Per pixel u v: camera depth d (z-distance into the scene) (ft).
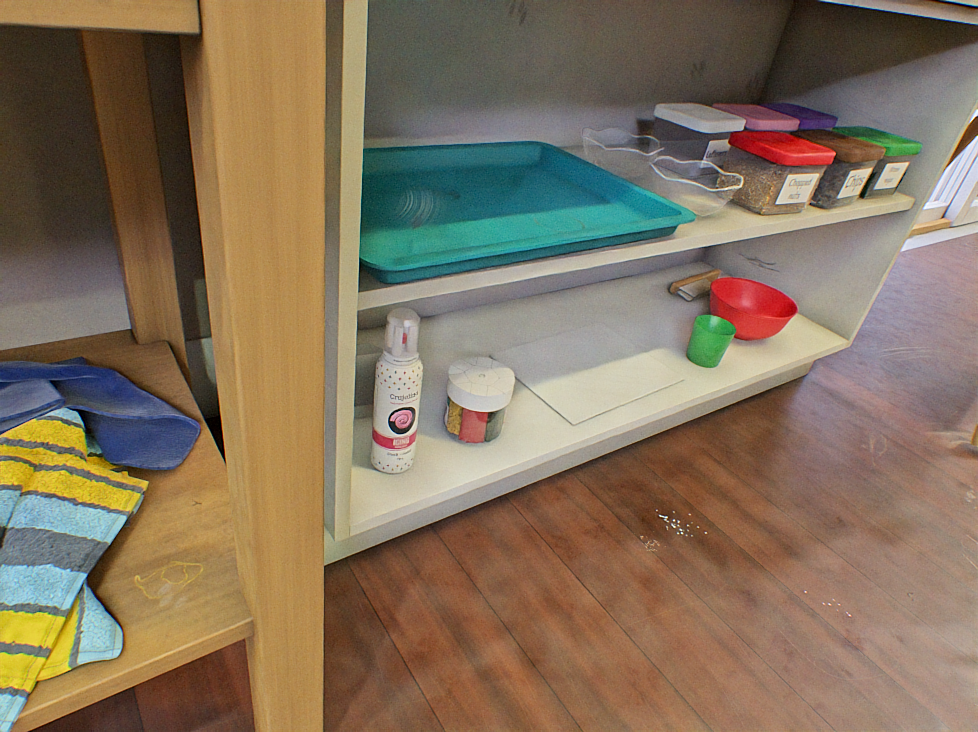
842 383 4.513
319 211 1.047
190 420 2.063
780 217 3.059
